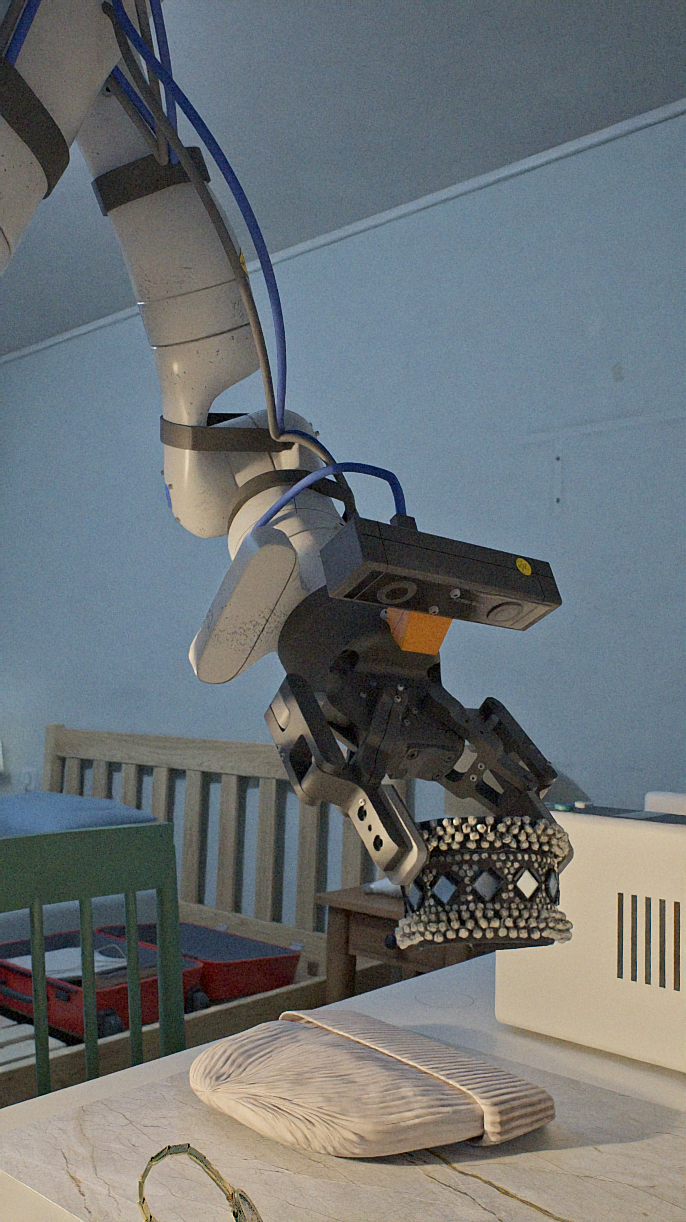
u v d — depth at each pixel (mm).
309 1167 611
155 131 534
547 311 2548
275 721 443
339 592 432
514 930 378
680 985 785
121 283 3505
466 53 2210
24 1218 542
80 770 3667
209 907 3085
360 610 485
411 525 466
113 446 3730
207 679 511
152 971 2326
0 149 448
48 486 3994
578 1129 681
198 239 561
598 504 2402
